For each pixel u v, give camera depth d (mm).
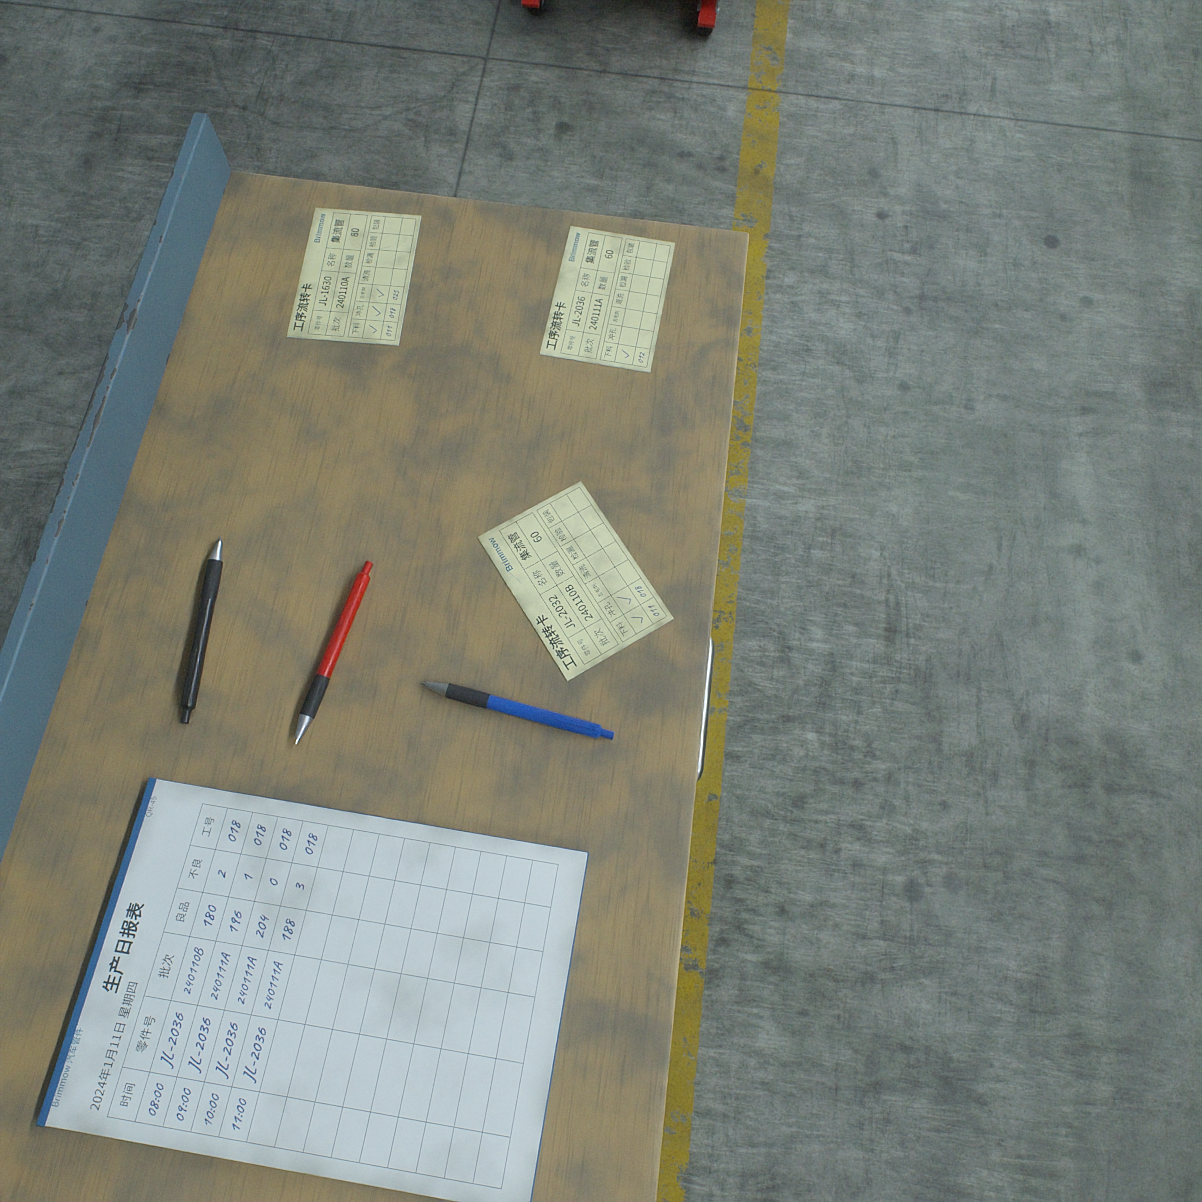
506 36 2220
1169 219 2083
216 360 773
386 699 682
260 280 800
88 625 696
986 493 1848
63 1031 605
